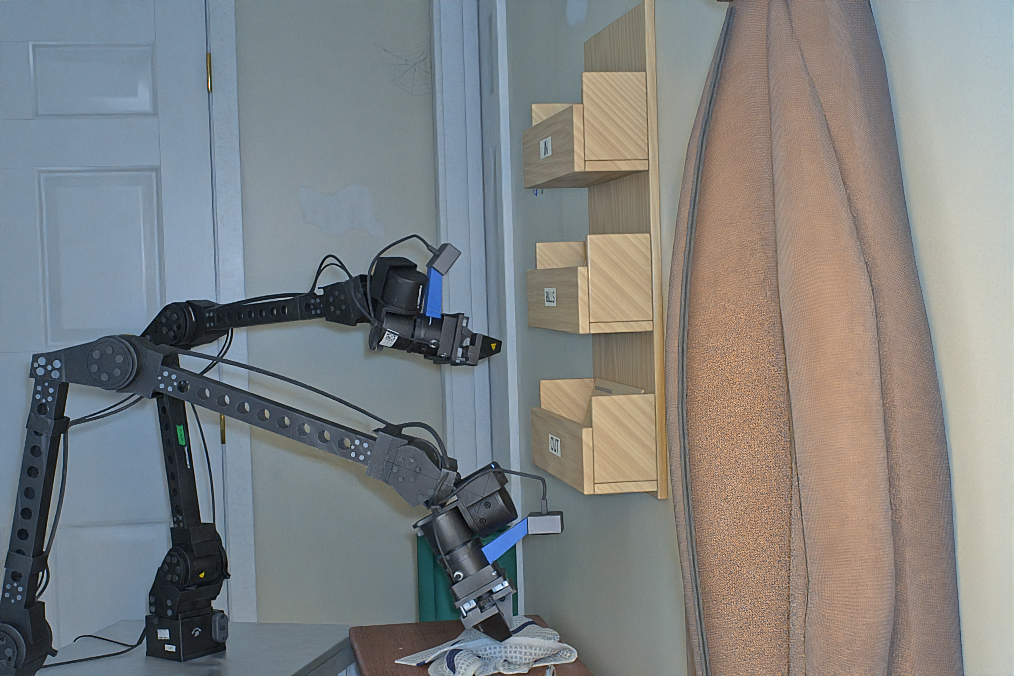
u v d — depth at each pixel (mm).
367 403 3773
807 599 1036
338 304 2257
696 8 1611
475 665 2093
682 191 1173
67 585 3679
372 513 3783
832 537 994
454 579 1872
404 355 3783
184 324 2505
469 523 1920
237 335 3702
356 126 3747
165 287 3687
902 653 1020
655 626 1867
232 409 1963
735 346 1149
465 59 3573
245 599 3725
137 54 3667
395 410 3784
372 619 3791
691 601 1181
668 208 1744
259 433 3733
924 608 1032
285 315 2364
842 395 994
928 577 1035
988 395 1011
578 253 2078
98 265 3664
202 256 3699
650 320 1781
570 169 1782
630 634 1992
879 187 1066
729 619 1159
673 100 1708
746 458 1149
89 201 3656
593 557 2190
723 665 1162
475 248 3591
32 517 2008
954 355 1057
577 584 2304
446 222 3594
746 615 1153
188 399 1971
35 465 2005
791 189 1053
